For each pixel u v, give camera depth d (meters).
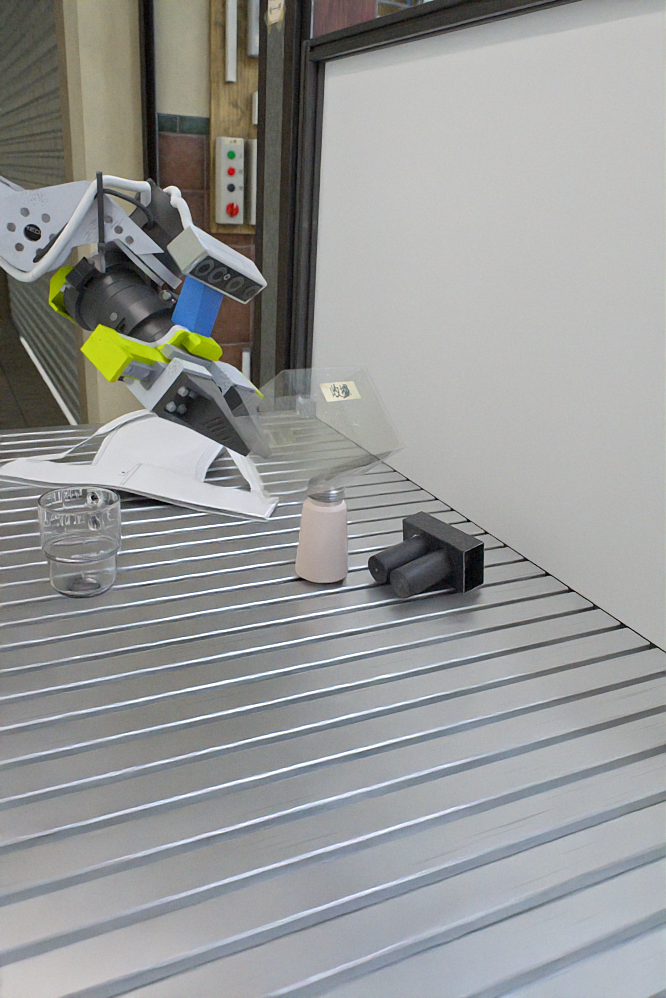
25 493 1.031
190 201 2.424
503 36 0.868
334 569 0.835
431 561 0.826
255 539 0.939
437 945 0.462
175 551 0.897
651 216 0.714
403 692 0.671
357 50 1.119
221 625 0.755
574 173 0.794
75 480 1.042
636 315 0.742
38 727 0.613
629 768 0.597
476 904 0.476
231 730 0.613
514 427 0.925
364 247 1.206
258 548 0.917
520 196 0.871
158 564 0.869
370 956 0.441
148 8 2.190
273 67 1.436
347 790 0.559
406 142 1.068
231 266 0.574
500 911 0.476
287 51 1.377
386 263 1.151
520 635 0.768
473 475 1.011
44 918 0.451
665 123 0.690
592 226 0.780
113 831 0.513
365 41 1.077
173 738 0.600
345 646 0.733
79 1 2.120
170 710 0.631
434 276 1.042
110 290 0.595
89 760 0.573
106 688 0.654
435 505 1.071
